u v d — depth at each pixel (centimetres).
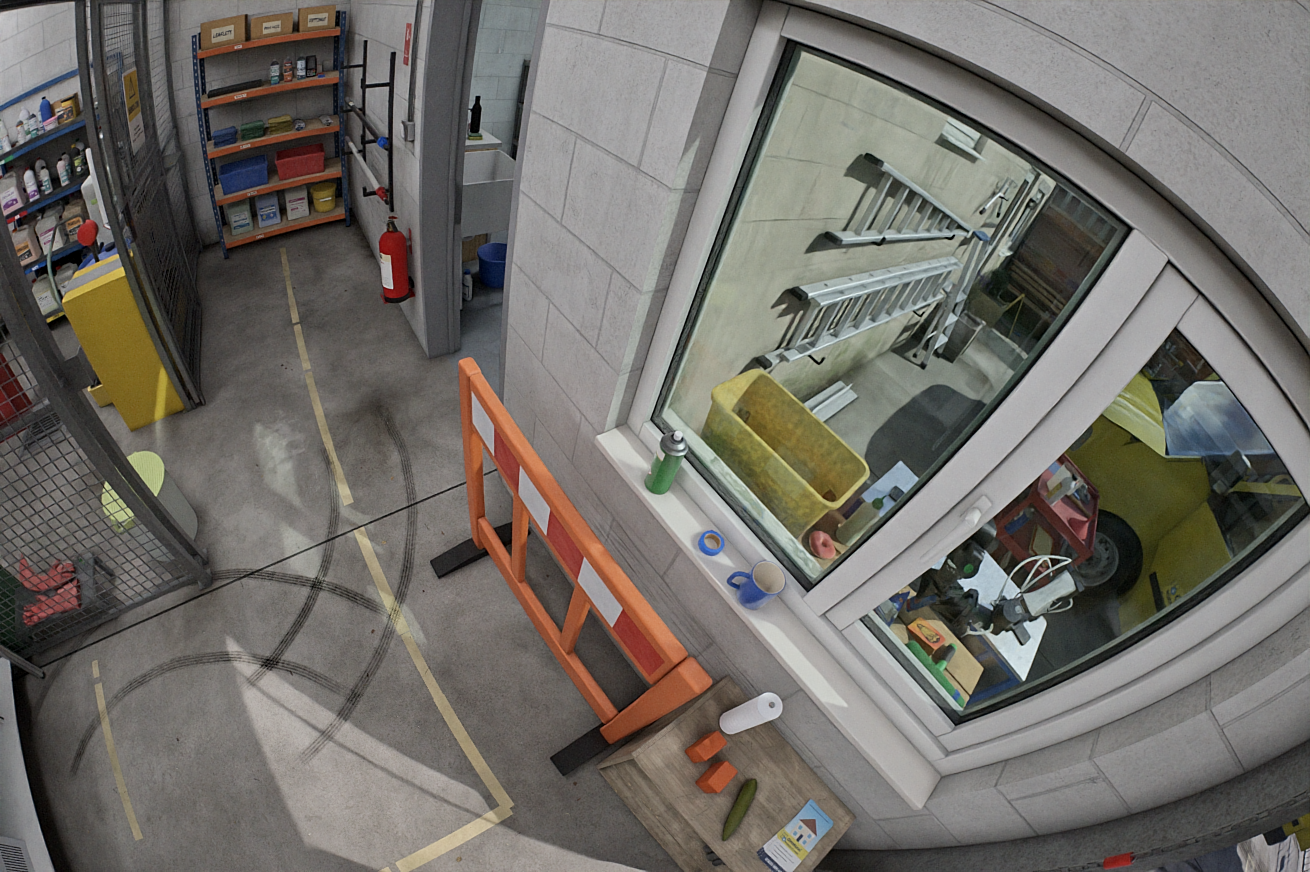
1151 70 21.8
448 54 144.3
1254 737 21.2
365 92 227.3
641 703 102.7
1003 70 34.4
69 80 100.9
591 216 98.5
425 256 207.4
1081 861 38.0
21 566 79.2
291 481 180.3
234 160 248.0
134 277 123.7
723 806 93.5
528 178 112.8
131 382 148.7
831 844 89.1
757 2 57.0
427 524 188.8
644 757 98.7
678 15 62.1
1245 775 20.3
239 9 170.1
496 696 150.8
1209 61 15.9
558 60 87.8
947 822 71.4
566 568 107.2
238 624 132.9
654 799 114.6
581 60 82.7
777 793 97.7
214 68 188.0
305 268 280.8
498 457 118.1
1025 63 32.2
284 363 221.9
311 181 280.7
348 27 237.6
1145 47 21.0
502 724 144.6
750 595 96.3
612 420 123.4
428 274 215.6
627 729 120.7
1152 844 27.9
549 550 194.1
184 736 96.4
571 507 98.4
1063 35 27.3
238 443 182.1
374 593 162.1
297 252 291.3
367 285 283.6
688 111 69.3
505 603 176.1
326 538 169.6
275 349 226.3
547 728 147.9
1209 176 21.7
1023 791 55.6
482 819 119.8
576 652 170.3
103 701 84.9
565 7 79.6
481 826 118.0
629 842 125.8
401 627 157.0
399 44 161.2
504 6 300.2
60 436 136.5
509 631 168.9
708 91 66.6
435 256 211.2
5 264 37.8
